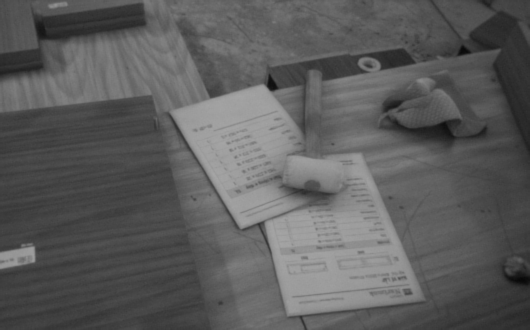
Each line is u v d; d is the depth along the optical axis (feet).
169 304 2.283
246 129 3.165
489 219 2.845
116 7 6.873
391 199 2.892
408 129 3.261
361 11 8.404
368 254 2.650
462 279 2.593
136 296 2.298
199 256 2.583
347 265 2.601
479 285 2.578
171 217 2.579
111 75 6.518
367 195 2.897
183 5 8.210
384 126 3.266
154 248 2.460
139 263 2.404
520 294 2.289
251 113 3.258
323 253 2.637
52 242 2.449
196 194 2.831
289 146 3.095
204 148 3.040
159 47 6.942
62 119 2.968
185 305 2.284
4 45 6.290
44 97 6.187
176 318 2.244
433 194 2.934
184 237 2.509
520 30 3.412
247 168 2.962
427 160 3.100
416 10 8.517
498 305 2.248
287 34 7.887
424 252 2.682
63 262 2.385
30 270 2.350
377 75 3.588
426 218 2.823
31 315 2.216
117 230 2.512
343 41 7.855
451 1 8.705
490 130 3.300
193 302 2.296
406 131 3.249
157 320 2.233
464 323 2.184
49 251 2.417
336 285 2.526
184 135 3.092
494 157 3.149
